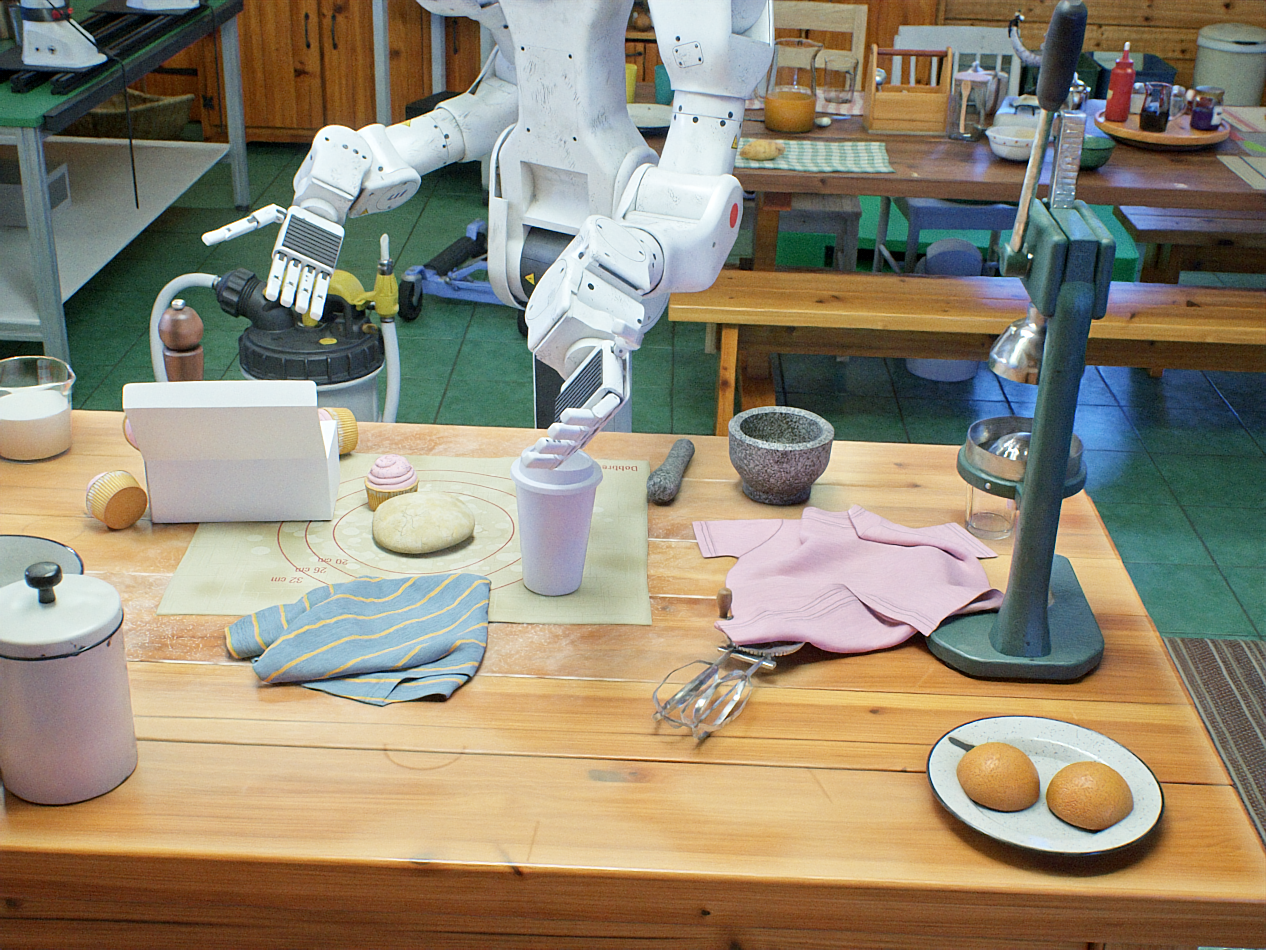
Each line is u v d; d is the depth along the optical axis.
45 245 4.186
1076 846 1.342
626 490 1.956
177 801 1.386
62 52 4.366
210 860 1.328
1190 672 3.339
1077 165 1.504
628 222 1.839
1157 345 4.062
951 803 1.387
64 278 4.579
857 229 4.695
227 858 1.327
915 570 1.748
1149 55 6.955
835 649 1.622
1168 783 1.465
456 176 6.557
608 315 1.615
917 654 1.643
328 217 2.189
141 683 1.547
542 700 1.545
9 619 1.326
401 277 5.415
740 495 1.956
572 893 1.334
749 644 1.598
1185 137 4.091
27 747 1.350
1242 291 4.154
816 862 1.343
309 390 1.730
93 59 4.408
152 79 7.120
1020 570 1.574
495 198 2.238
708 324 4.845
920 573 1.739
